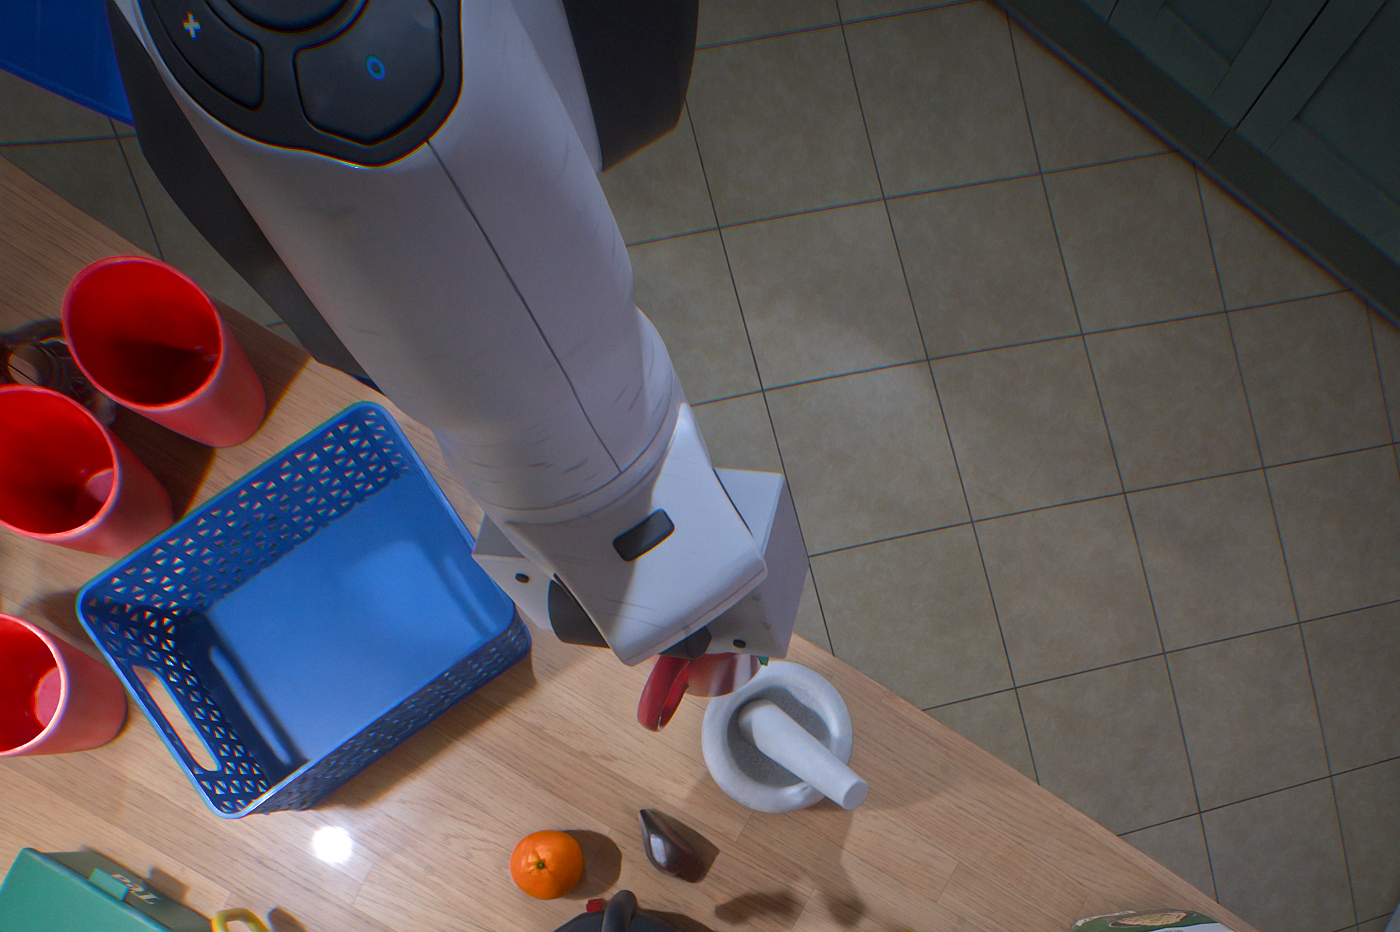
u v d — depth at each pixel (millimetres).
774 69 1525
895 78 1553
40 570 667
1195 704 1744
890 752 770
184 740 695
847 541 1629
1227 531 1719
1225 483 1709
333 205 180
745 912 768
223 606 683
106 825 693
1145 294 1652
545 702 730
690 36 262
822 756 648
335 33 167
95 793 689
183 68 171
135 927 634
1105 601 1701
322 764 622
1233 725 1758
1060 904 802
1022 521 1665
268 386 676
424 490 695
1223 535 1719
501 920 743
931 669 1671
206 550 682
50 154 1399
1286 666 1762
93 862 668
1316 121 1424
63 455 631
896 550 1641
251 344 671
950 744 776
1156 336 1663
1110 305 1646
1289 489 1727
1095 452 1670
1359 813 1815
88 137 1403
